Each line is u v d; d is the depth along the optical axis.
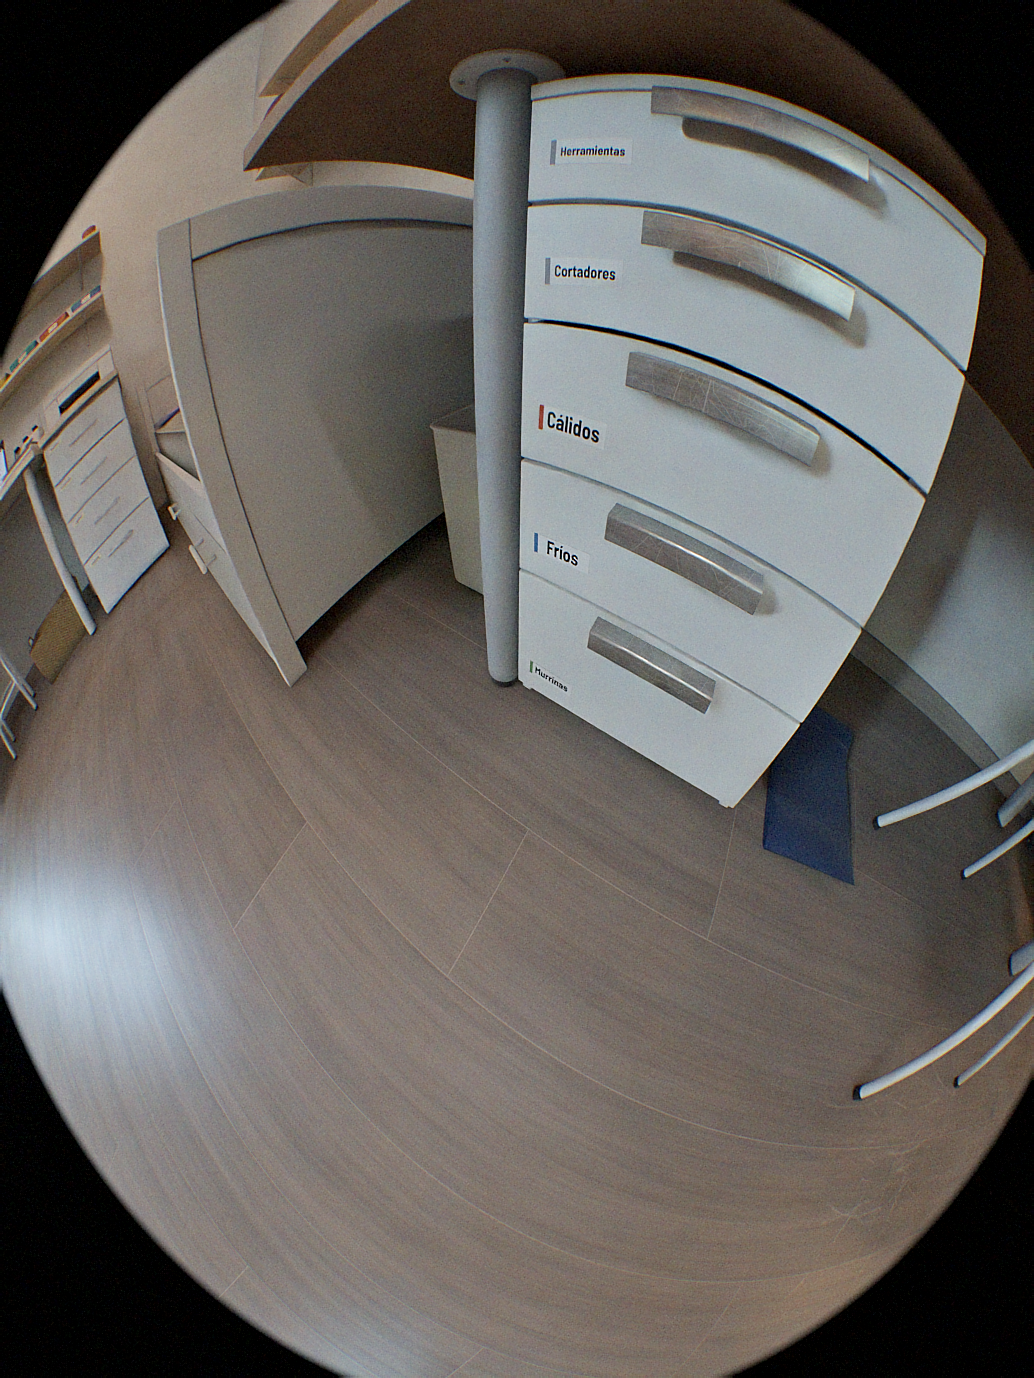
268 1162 0.153
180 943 0.288
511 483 0.391
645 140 0.119
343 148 0.167
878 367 0.128
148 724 0.493
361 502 0.613
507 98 0.118
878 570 0.204
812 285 0.118
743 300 0.168
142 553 0.813
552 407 0.307
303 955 0.343
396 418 0.603
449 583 0.779
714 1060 0.294
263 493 0.418
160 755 0.460
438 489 0.800
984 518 0.303
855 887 0.399
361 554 0.662
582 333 0.250
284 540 0.487
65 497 0.354
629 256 0.191
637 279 0.200
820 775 0.520
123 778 0.404
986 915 0.249
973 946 0.230
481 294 0.258
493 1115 0.266
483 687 0.618
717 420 0.235
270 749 0.513
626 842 0.473
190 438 0.269
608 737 0.572
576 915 0.415
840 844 0.432
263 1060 0.243
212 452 0.310
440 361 0.632
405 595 0.752
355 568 0.660
